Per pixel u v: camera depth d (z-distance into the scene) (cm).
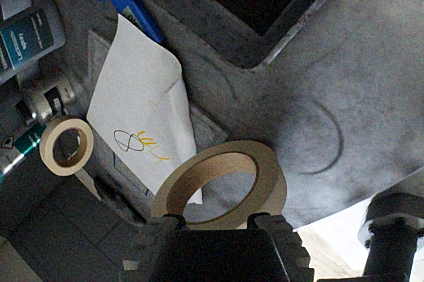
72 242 86.5
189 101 24.2
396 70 11.8
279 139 21.1
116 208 61.1
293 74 16.7
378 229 34.5
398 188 33.0
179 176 23.4
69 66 35.3
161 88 24.9
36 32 26.0
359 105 14.9
